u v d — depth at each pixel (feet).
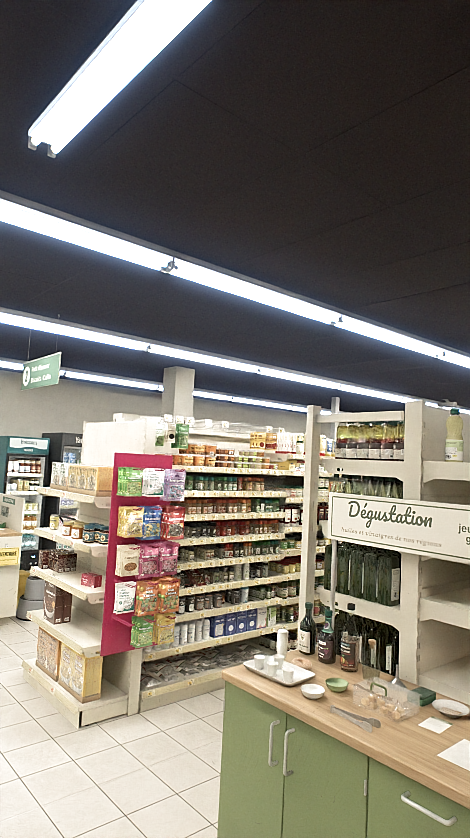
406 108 6.041
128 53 5.077
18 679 13.684
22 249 10.837
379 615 7.775
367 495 8.166
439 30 4.952
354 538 7.815
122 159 7.367
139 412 32.323
